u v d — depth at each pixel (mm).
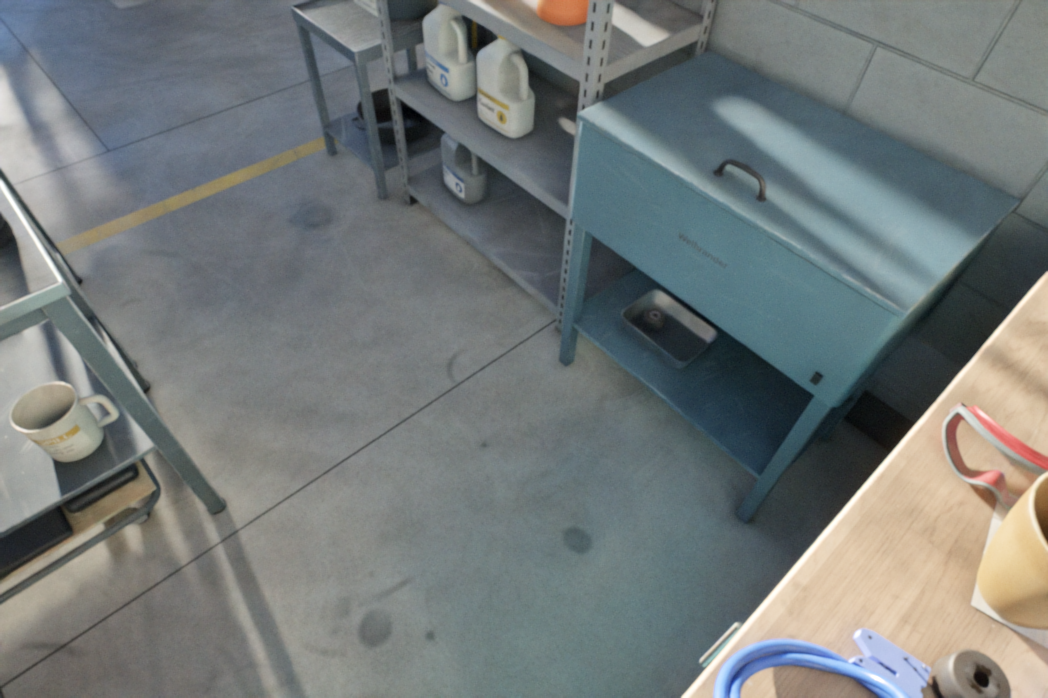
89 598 1537
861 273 1080
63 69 3060
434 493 1738
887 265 1095
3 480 1343
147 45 3232
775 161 1278
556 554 1641
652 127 1342
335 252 2324
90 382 1506
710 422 1657
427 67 2087
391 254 2327
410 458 1803
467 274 2274
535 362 2034
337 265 2282
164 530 1649
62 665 1444
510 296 2213
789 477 1802
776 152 1298
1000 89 1220
